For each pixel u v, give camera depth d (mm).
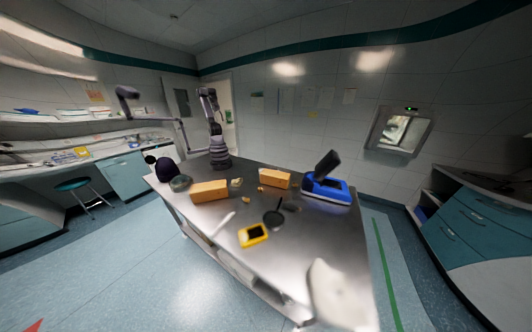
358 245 436
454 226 889
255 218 563
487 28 798
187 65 2385
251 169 1028
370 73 1269
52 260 973
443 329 659
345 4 1082
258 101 2205
